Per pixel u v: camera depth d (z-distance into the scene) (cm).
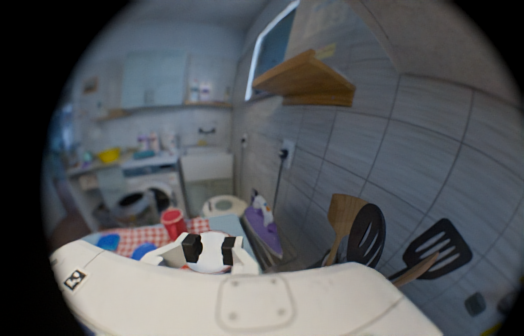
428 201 17.9
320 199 42.1
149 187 91.9
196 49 85.6
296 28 36.1
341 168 34.1
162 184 100.5
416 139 18.3
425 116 15.8
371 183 27.7
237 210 94.7
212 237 38.9
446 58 5.9
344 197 17.7
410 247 15.4
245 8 56.9
